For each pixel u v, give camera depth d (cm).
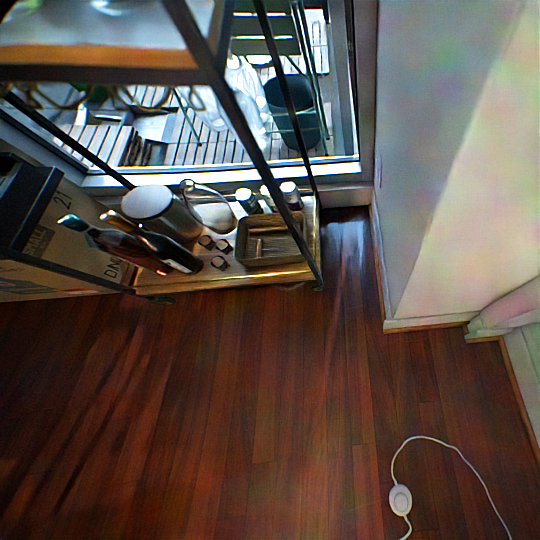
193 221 90.9
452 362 90.3
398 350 92.0
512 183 26.1
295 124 71.9
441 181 26.7
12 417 84.6
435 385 87.3
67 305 99.0
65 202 85.5
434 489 75.9
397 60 42.7
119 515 74.7
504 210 30.6
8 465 79.8
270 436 81.2
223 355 91.2
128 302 99.4
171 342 93.1
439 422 82.8
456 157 22.4
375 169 97.0
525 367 81.1
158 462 79.0
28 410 85.3
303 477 77.0
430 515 73.7
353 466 78.0
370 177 107.3
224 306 98.7
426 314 83.0
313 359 90.7
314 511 74.0
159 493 76.2
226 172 103.7
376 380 87.9
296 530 72.5
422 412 83.9
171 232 86.5
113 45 26.9
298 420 83.0
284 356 91.1
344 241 110.6
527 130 20.3
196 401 85.3
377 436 81.2
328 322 96.2
